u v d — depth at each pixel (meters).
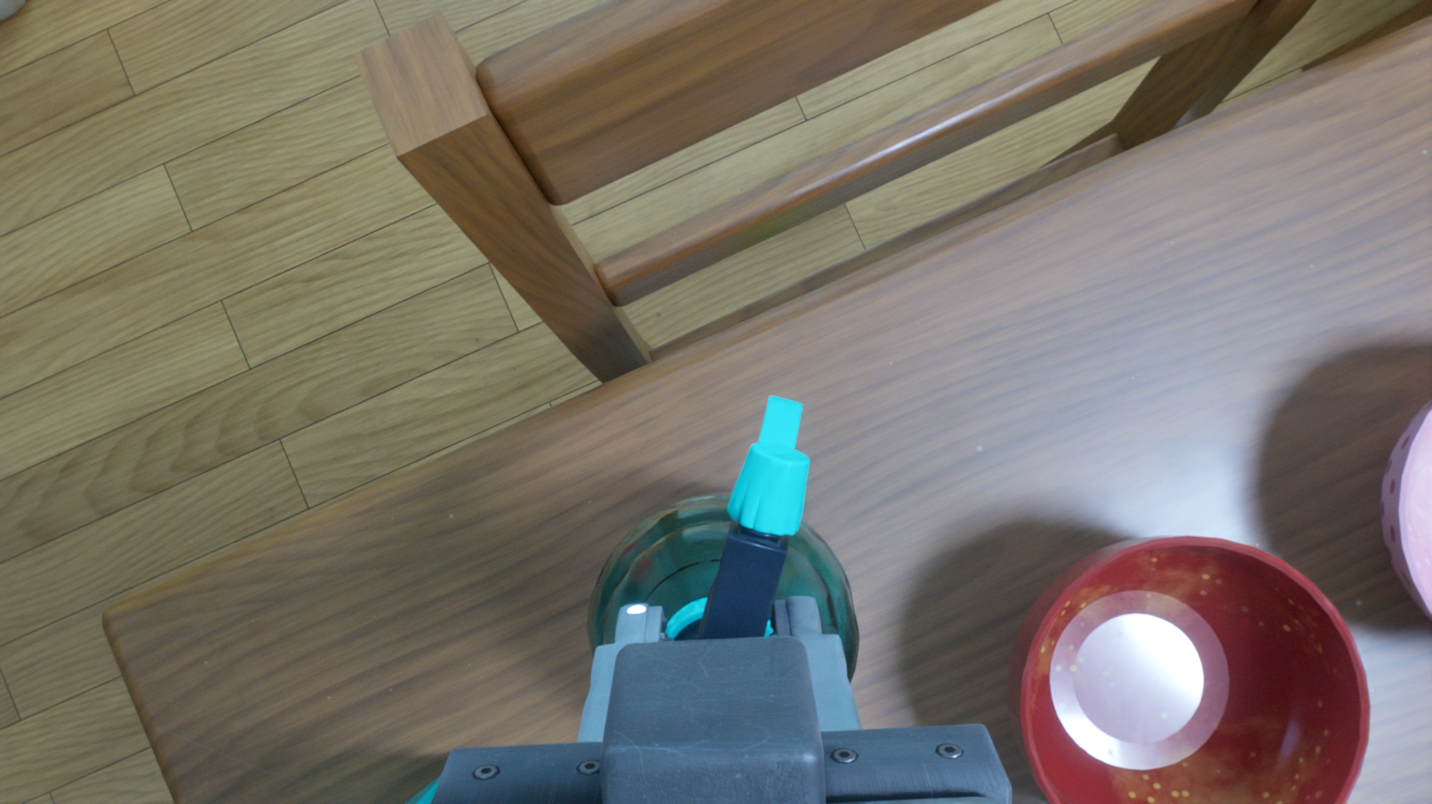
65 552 1.165
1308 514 0.440
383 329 1.165
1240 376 0.443
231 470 1.163
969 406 0.446
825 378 0.448
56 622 1.162
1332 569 0.439
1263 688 0.412
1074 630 0.425
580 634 0.447
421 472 0.454
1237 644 0.418
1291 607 0.393
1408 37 0.448
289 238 1.172
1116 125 0.748
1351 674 0.373
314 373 1.165
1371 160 0.445
